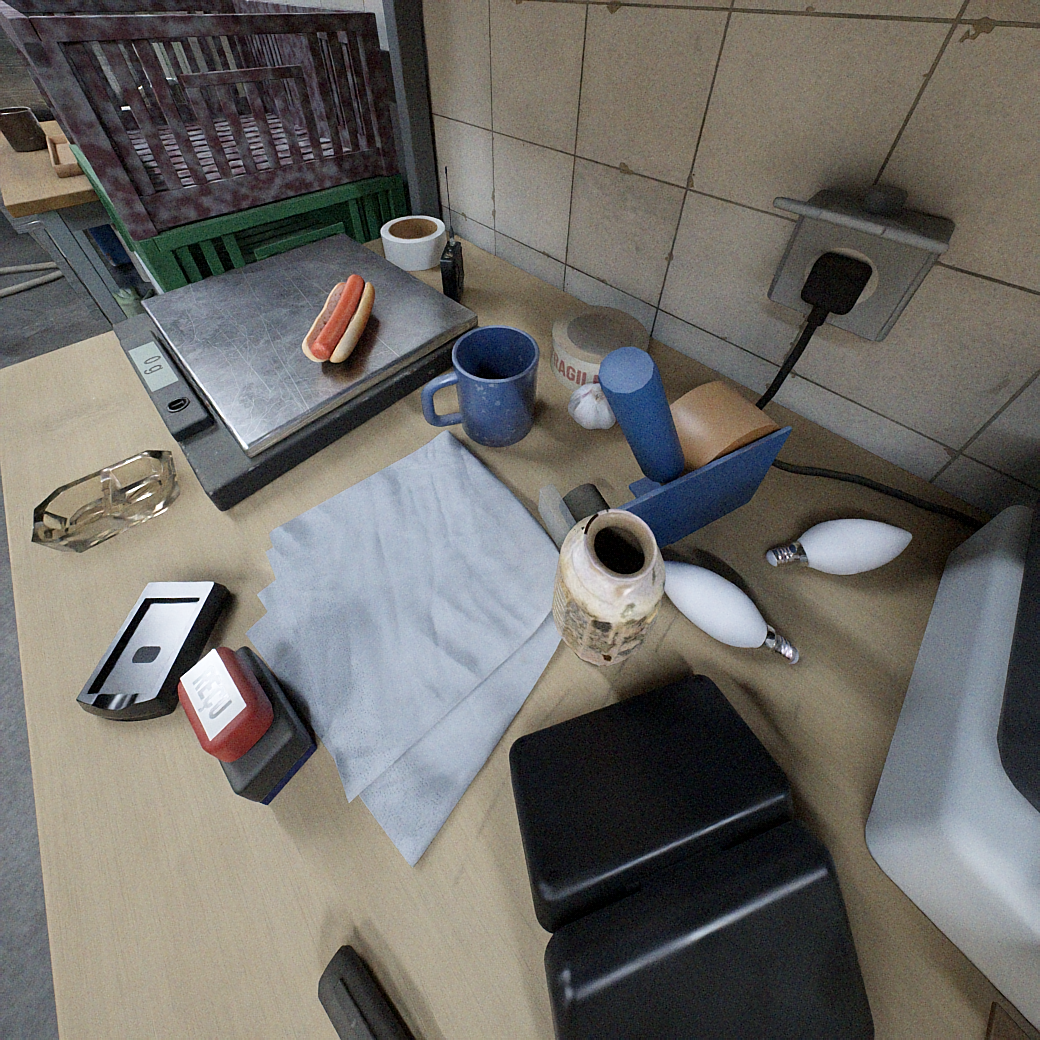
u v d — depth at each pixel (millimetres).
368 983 191
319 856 226
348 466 408
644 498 280
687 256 497
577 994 164
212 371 432
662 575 221
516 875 223
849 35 327
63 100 479
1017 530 287
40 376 490
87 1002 192
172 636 285
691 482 297
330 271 586
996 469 376
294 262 603
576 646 242
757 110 388
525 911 214
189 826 233
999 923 179
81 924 208
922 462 415
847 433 454
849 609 323
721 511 366
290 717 236
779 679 289
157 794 242
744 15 366
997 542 288
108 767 250
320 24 617
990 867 176
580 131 526
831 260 328
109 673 270
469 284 662
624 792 218
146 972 199
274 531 357
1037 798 175
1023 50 274
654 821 204
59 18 453
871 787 250
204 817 236
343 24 637
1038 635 205
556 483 399
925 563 351
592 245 589
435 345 484
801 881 186
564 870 191
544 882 188
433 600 317
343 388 418
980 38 284
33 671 283
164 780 246
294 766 245
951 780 198
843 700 281
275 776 232
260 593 321
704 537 363
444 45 625
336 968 192
